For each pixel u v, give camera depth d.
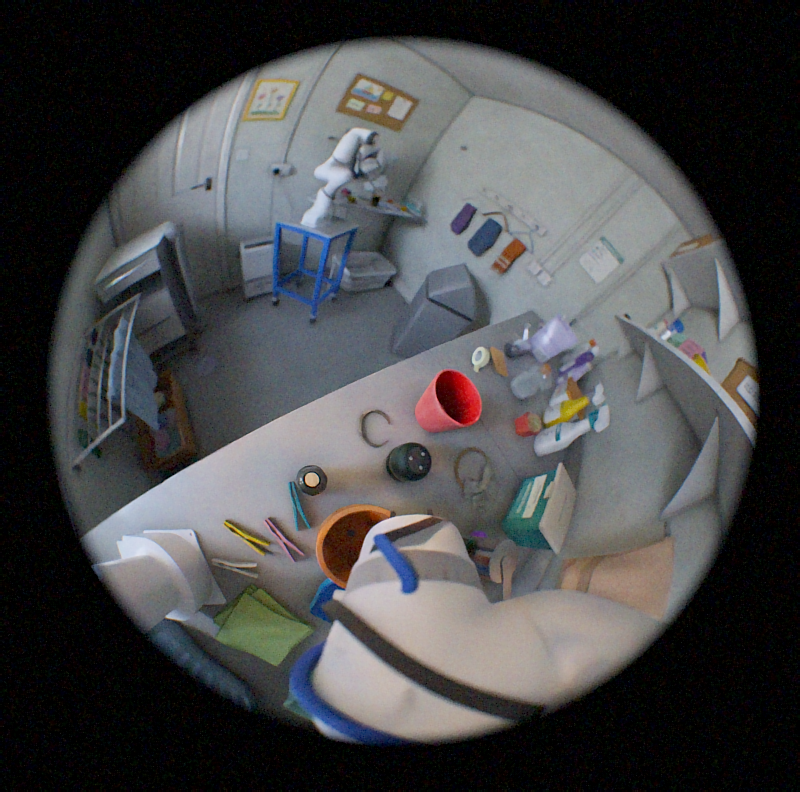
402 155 0.959
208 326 1.042
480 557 0.168
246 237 0.972
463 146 0.789
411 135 0.755
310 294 1.600
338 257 1.827
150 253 0.243
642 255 0.430
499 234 1.142
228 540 0.164
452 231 1.388
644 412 0.369
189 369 0.871
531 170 0.645
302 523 0.232
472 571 0.072
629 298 0.654
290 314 1.420
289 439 0.281
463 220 1.220
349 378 1.406
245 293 1.207
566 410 0.529
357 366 1.478
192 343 0.846
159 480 0.487
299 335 1.377
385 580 0.062
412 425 0.388
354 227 1.047
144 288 0.362
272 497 0.230
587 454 0.524
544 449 0.490
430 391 0.333
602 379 0.822
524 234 1.011
